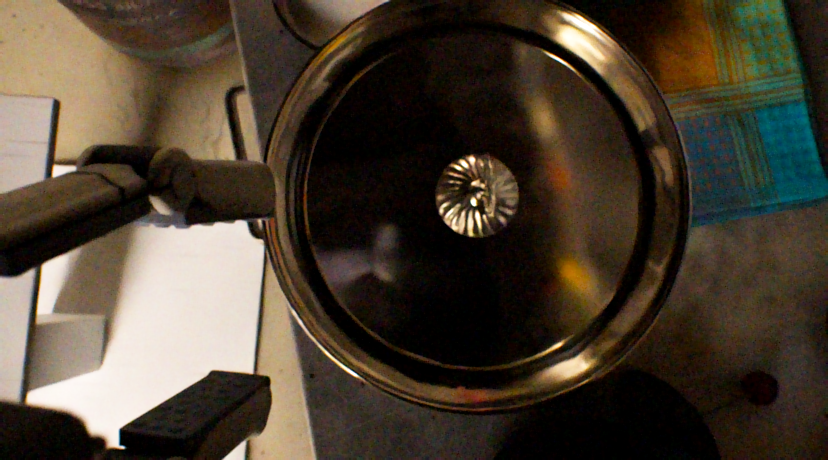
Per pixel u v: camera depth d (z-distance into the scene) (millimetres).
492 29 344
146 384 1283
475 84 332
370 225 323
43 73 1331
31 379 1018
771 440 528
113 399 1277
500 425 517
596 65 341
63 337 1115
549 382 322
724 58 537
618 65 336
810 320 538
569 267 327
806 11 558
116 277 1295
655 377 520
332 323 322
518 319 325
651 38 536
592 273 330
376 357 323
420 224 321
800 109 535
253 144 1344
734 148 531
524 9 335
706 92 536
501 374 331
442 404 313
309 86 326
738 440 527
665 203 334
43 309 1283
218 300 1303
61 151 1321
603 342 328
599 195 332
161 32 1077
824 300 540
